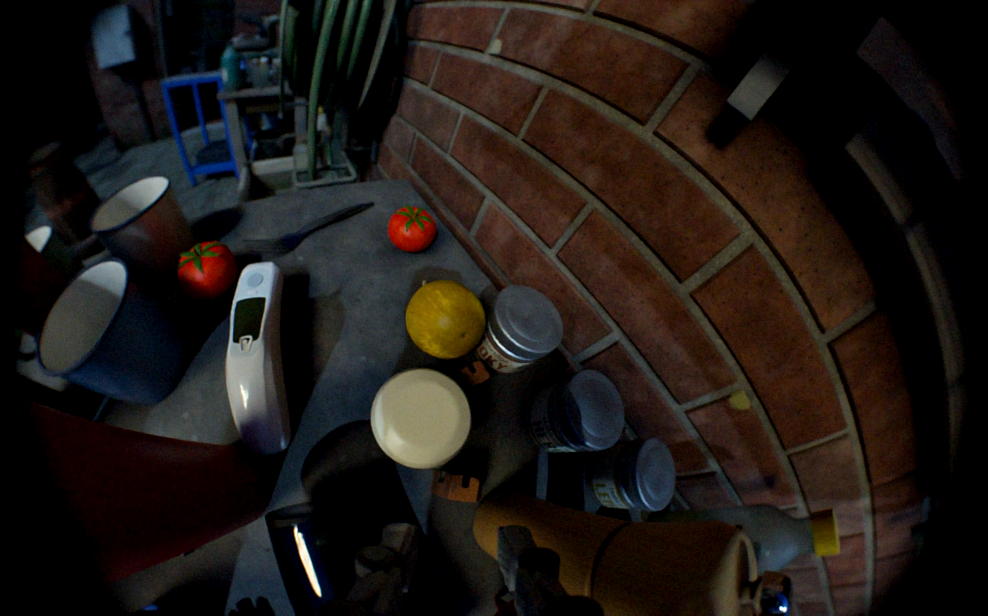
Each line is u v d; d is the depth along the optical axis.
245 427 0.078
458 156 0.278
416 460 0.097
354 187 0.284
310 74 0.198
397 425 0.101
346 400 0.141
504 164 0.234
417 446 0.099
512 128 0.210
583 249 0.208
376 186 0.306
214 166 0.850
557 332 0.189
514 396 0.205
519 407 0.200
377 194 0.295
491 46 0.180
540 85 0.169
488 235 0.291
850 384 0.053
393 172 0.424
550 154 0.194
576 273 0.222
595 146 0.163
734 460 0.138
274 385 0.100
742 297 0.119
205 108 1.260
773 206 0.086
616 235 0.180
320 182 0.307
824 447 0.065
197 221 0.133
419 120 0.309
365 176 0.557
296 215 0.211
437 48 0.228
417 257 0.257
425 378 0.125
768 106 0.063
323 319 0.167
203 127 0.724
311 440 0.113
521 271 0.273
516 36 0.155
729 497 0.141
